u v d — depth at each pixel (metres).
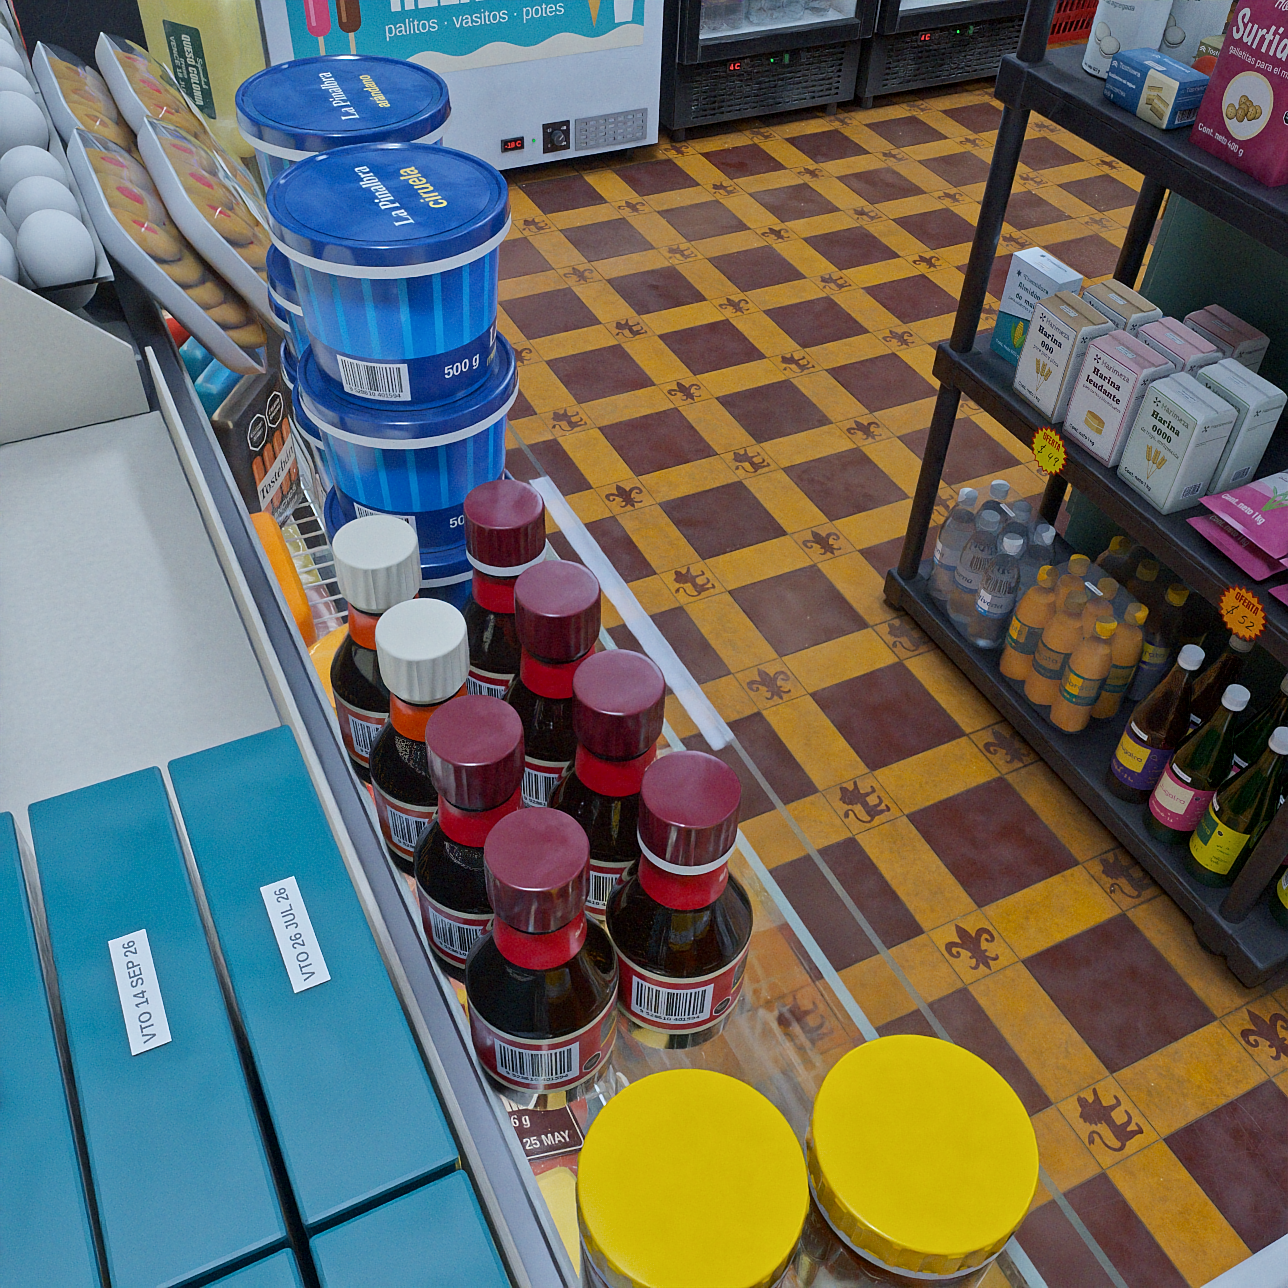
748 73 3.897
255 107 0.615
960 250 3.487
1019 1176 0.417
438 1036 0.514
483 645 0.613
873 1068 0.443
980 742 2.189
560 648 0.544
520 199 3.620
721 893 0.495
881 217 3.615
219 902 0.330
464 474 0.614
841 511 2.638
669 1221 0.403
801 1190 0.411
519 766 0.488
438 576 0.640
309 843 0.344
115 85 0.960
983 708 2.246
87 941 0.320
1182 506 1.754
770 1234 0.401
